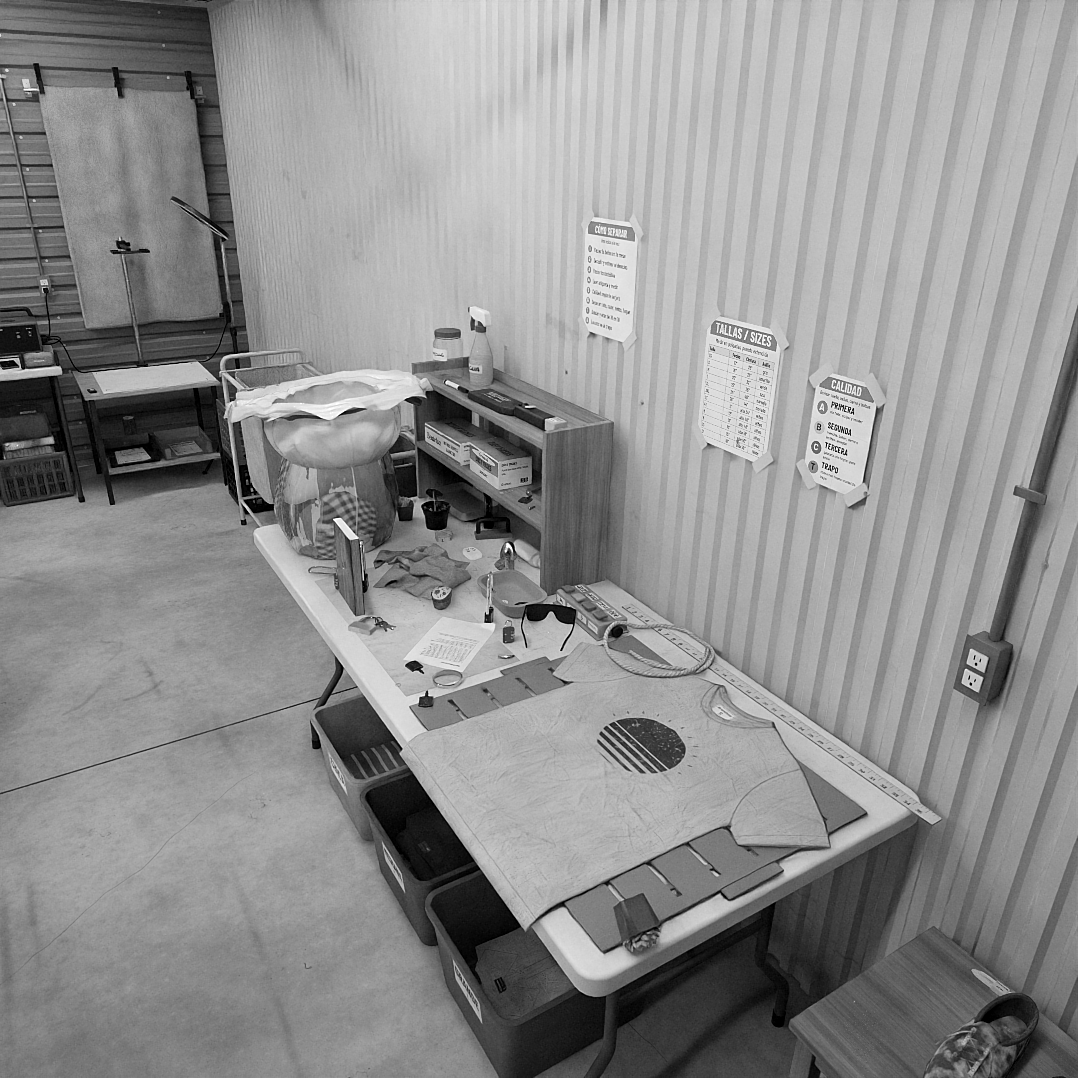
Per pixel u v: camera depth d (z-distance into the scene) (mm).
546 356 2482
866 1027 1457
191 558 4119
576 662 1984
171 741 2888
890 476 1576
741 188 1743
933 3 1323
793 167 1624
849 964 1931
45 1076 1863
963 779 1570
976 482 1438
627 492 2279
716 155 1782
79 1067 1883
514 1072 1829
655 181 1956
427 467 2867
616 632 2090
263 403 2445
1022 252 1298
